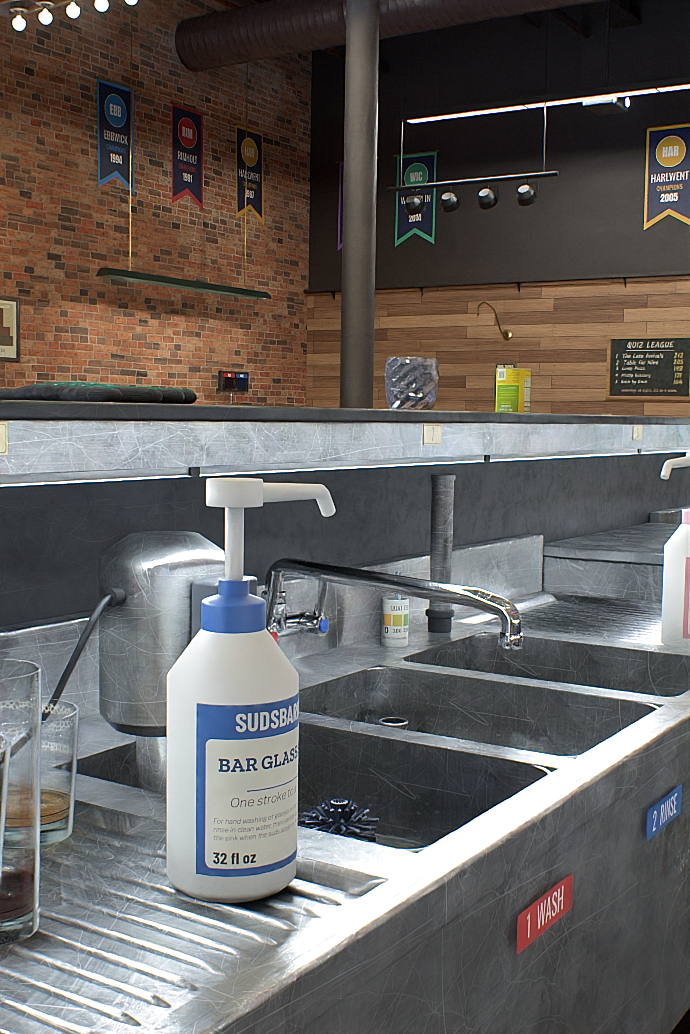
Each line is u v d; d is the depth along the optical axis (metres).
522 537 2.090
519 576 2.080
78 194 11.707
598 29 12.885
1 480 0.821
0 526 1.146
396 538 1.775
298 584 1.520
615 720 1.336
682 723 1.214
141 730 1.026
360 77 8.331
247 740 0.763
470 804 1.109
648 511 2.716
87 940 0.726
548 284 13.345
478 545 1.948
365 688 1.471
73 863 0.844
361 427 1.165
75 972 0.678
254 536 1.484
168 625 1.014
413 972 0.766
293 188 14.675
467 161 13.801
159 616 1.012
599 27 12.878
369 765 1.166
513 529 2.115
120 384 12.353
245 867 0.769
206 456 0.971
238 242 13.839
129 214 12.317
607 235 12.973
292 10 11.098
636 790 1.114
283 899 0.794
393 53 14.228
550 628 1.822
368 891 0.798
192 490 1.380
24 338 11.242
